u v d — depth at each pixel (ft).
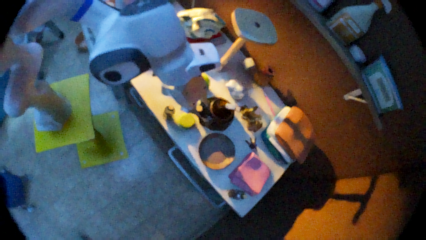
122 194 3.894
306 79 2.286
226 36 2.855
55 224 2.651
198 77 1.255
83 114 1.972
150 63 0.842
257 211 3.721
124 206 3.804
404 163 1.333
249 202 2.103
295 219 2.622
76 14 0.622
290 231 2.401
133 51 0.714
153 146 4.611
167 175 4.511
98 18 0.760
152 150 4.569
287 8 1.786
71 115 1.892
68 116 1.851
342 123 2.162
